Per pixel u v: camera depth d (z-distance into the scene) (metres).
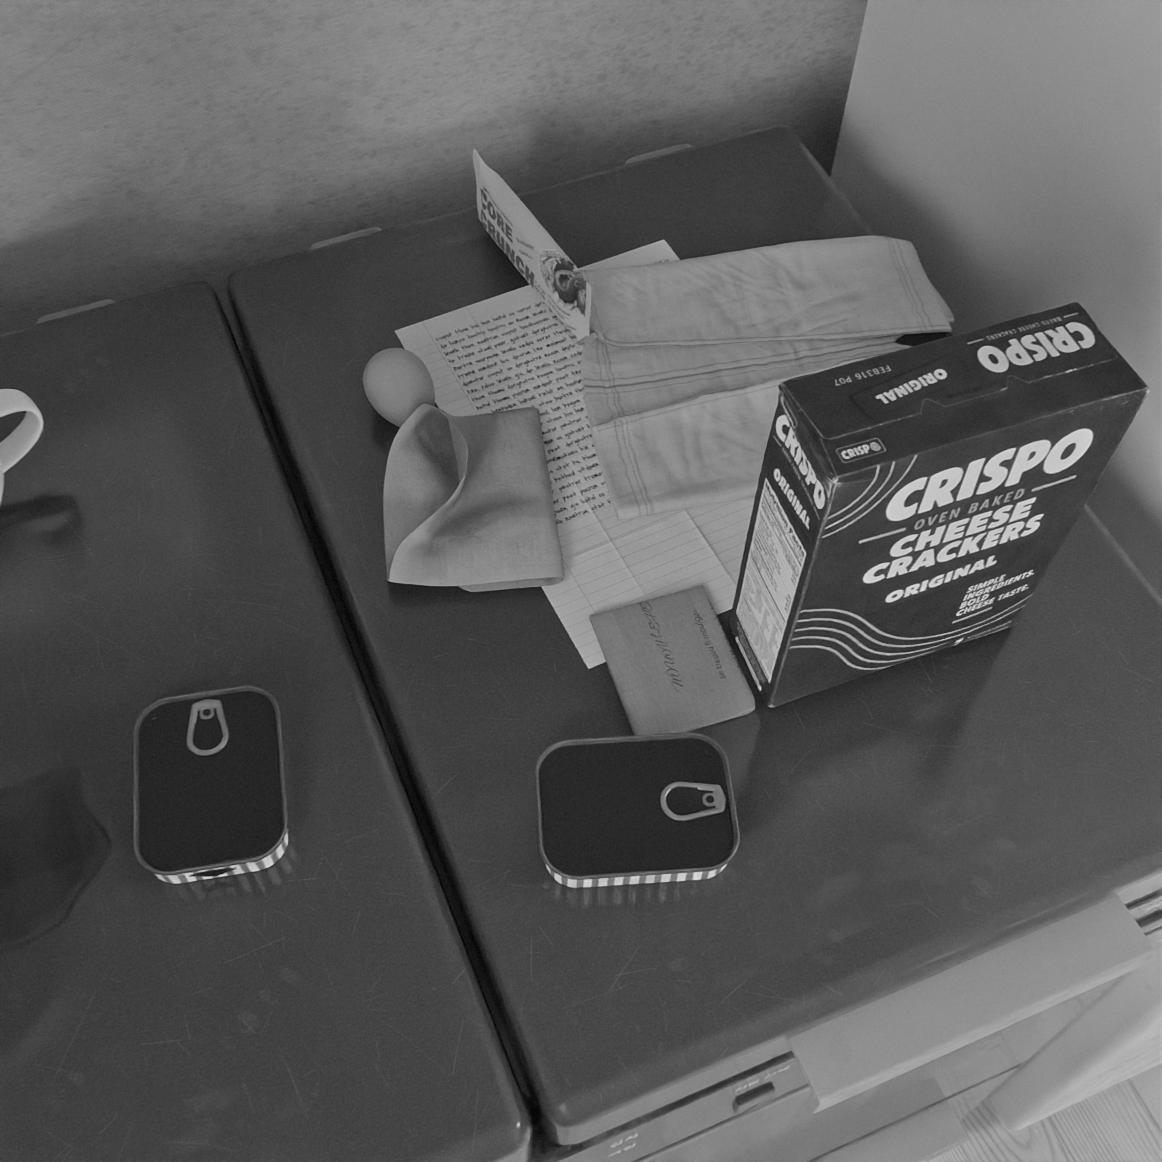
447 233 0.982
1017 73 0.926
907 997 0.696
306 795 0.734
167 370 0.907
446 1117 0.642
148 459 0.864
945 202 1.055
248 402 0.894
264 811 0.707
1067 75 0.880
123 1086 0.649
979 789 0.738
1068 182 0.913
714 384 0.898
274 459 0.869
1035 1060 1.395
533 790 0.736
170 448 0.869
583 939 0.690
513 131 1.099
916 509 0.631
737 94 1.161
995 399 0.614
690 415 0.875
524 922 0.695
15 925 0.693
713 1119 0.788
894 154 1.101
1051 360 0.626
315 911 0.698
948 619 0.740
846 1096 0.681
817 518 0.620
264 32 0.946
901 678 0.777
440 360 0.912
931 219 1.081
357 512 0.841
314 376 0.904
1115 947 0.711
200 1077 0.652
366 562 0.820
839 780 0.741
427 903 0.701
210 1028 0.665
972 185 1.015
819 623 0.694
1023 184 0.958
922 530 0.649
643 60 1.093
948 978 0.701
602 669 0.779
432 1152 0.633
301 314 0.936
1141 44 0.811
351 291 0.949
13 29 0.876
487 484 0.841
